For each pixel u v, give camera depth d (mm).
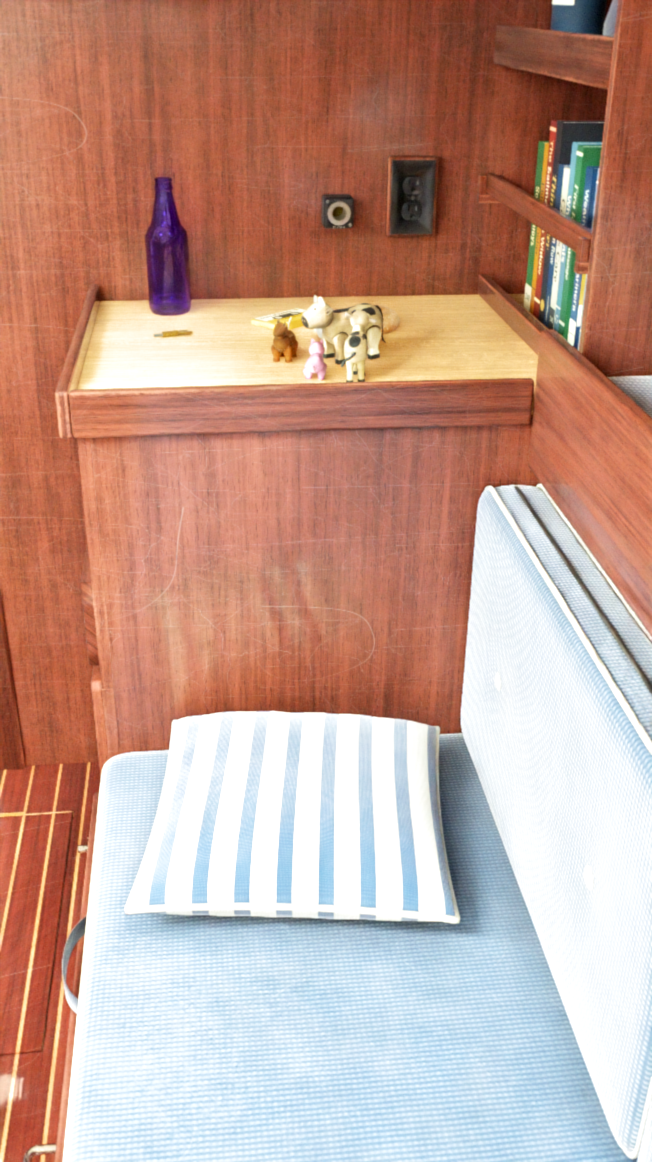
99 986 1192
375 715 1600
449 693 1596
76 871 1969
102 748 1620
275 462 1403
